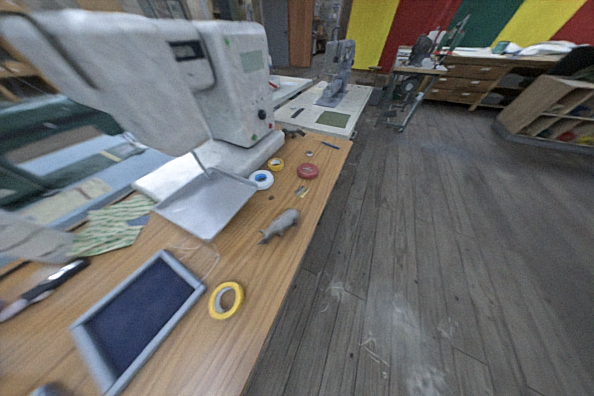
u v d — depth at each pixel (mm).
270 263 326
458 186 1593
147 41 167
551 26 3537
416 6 4138
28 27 165
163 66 187
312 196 456
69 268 304
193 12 3775
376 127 2534
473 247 1150
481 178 1679
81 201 490
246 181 387
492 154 2000
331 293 948
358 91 1351
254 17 5822
